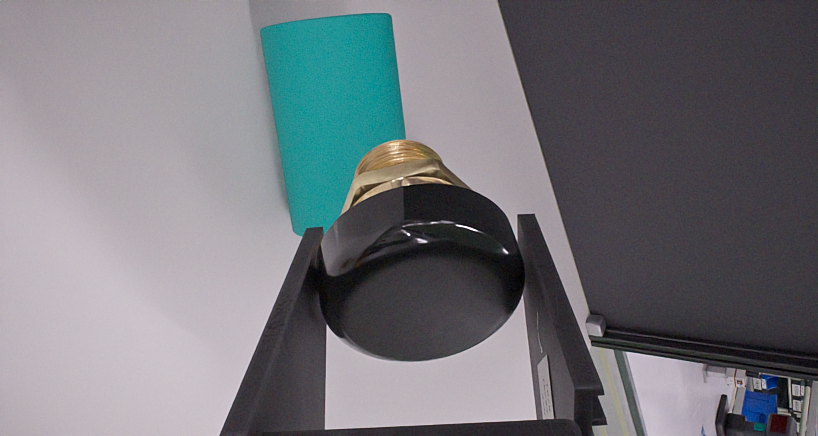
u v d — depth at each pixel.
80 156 0.280
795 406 5.421
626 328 0.780
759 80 0.512
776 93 0.513
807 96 0.503
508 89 0.597
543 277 0.139
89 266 0.285
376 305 0.148
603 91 0.583
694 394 1.345
